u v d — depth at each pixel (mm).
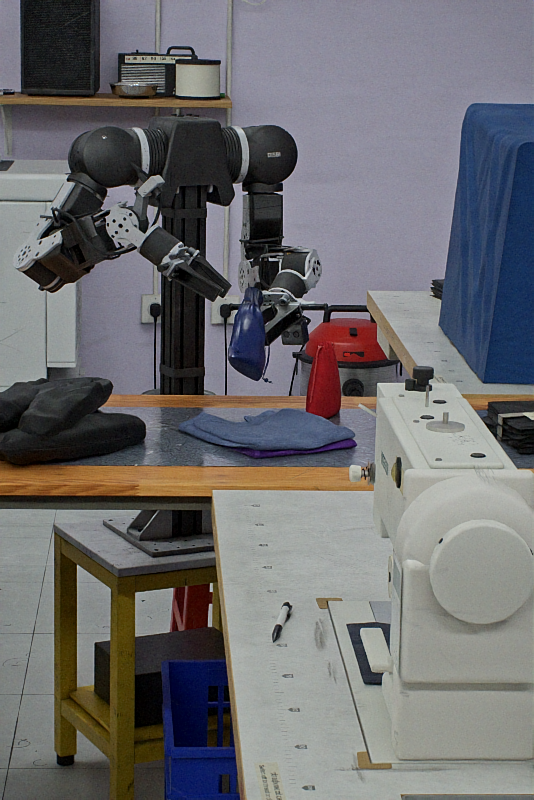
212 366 6426
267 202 3609
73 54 5953
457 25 6244
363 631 2028
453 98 6290
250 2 6195
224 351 6418
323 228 6353
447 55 6261
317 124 6284
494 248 3736
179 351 3608
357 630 2278
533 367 3697
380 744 1946
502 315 3678
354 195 6336
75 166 3488
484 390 3643
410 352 3998
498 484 1879
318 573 2504
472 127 4075
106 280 6350
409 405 2174
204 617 4132
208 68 5955
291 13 6209
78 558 3678
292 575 2494
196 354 3625
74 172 3453
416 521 1849
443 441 2008
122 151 3460
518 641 1862
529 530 1846
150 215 6315
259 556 2572
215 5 6192
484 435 2061
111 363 6406
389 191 6340
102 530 3739
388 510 2128
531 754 1910
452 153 6325
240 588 2437
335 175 6320
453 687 1891
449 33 6248
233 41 6217
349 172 6321
